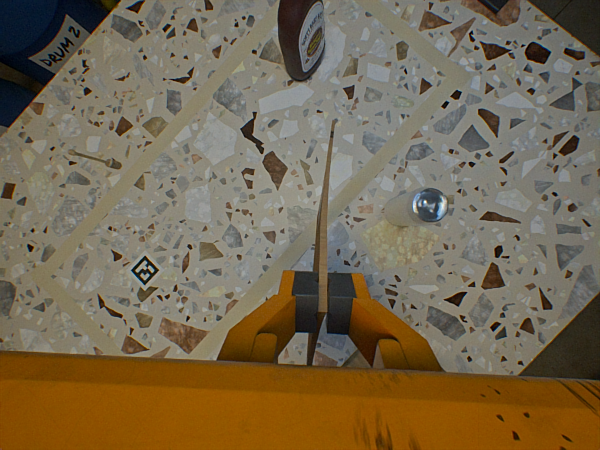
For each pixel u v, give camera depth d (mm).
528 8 512
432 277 509
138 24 570
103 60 573
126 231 557
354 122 530
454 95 517
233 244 540
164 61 563
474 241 506
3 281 574
